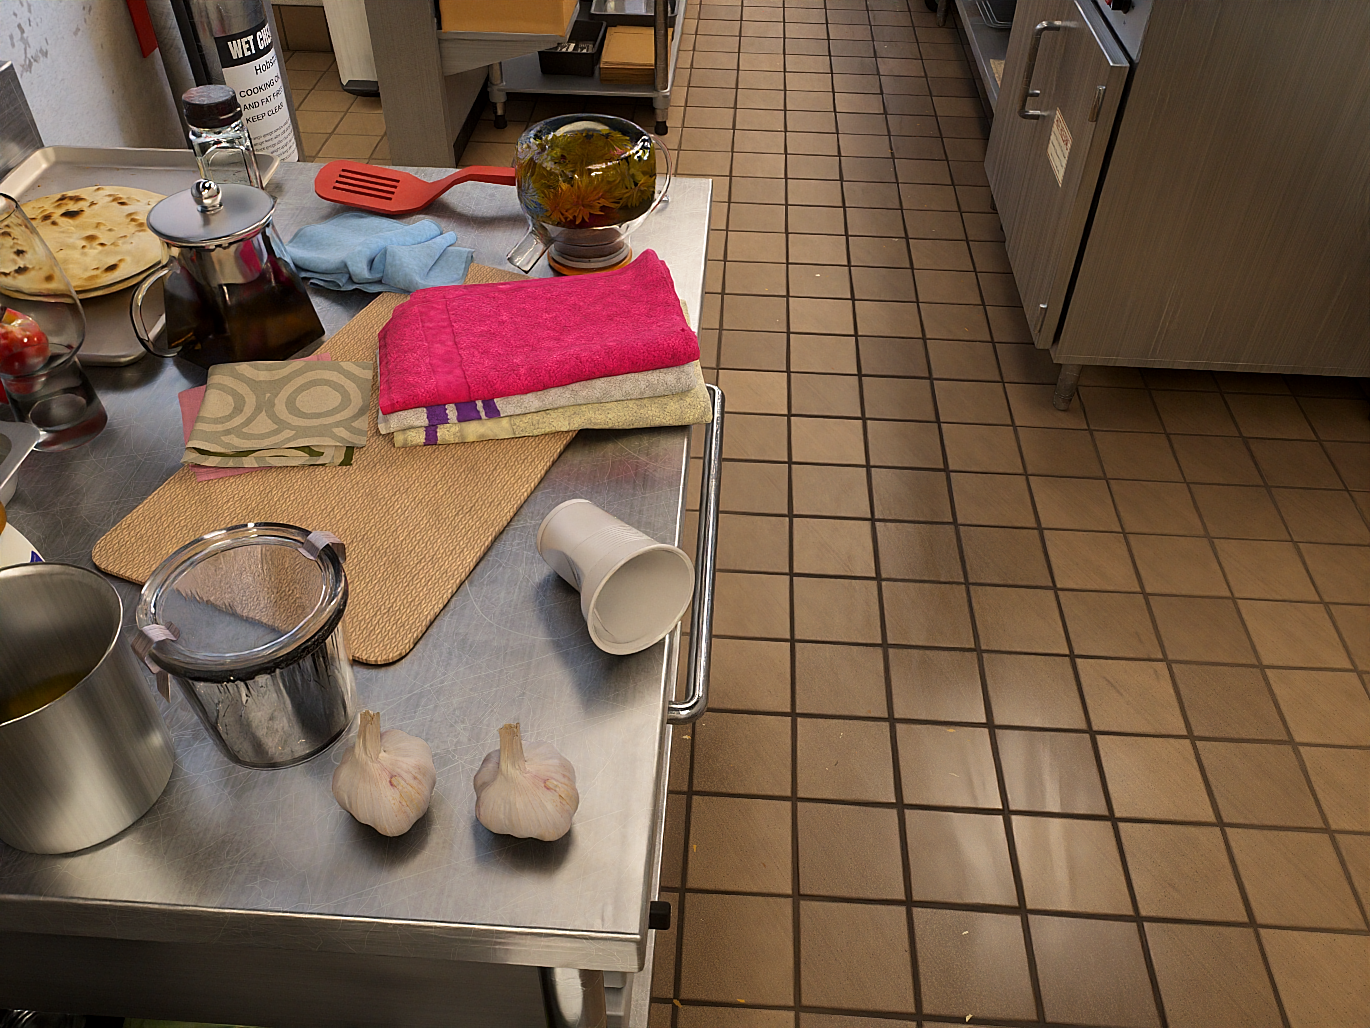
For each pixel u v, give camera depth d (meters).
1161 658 1.906
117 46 1.468
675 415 0.888
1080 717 1.812
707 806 1.681
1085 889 1.590
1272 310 2.171
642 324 0.909
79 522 0.809
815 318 2.669
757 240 2.941
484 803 0.603
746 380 2.481
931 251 2.912
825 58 3.880
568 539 0.719
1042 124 2.306
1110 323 2.212
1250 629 1.957
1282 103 1.905
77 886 0.601
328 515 0.810
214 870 0.609
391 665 0.715
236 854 0.616
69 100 1.370
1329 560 2.087
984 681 1.866
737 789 1.704
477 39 2.934
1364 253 2.079
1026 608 1.987
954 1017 1.456
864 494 2.205
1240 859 1.628
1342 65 1.857
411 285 1.016
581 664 0.718
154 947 0.812
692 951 1.515
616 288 0.950
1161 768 1.742
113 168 1.218
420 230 1.097
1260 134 1.942
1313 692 1.856
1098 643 1.929
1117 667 1.890
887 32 4.074
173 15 1.438
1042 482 2.240
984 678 1.871
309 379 0.912
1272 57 1.855
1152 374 2.519
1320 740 1.785
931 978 1.492
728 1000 1.466
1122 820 1.675
